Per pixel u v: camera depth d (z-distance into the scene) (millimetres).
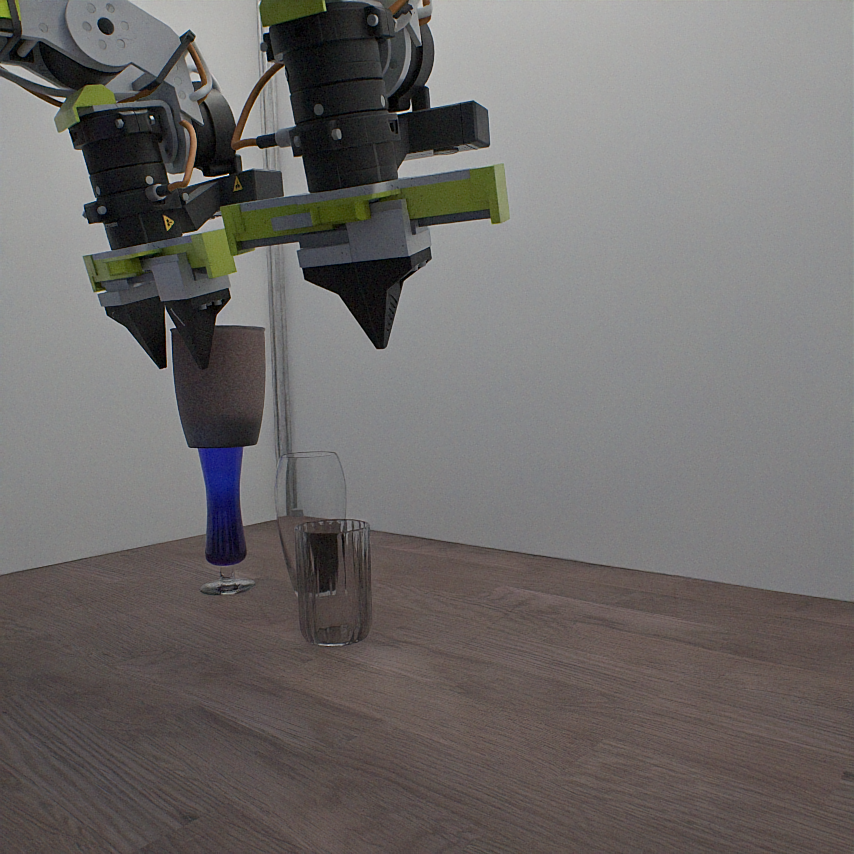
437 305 1044
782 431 767
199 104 596
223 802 423
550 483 949
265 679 596
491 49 956
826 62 716
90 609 794
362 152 446
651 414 856
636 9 831
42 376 980
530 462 965
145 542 1094
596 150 875
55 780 451
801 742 468
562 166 905
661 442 851
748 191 771
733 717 505
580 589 813
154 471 1102
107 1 545
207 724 520
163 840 389
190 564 977
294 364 1246
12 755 483
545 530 958
